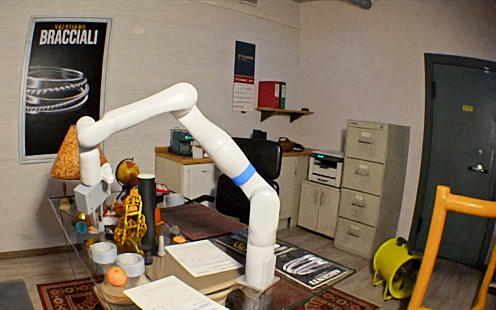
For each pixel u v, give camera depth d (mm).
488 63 2214
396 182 3081
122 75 2906
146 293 1012
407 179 3236
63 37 2447
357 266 2881
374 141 2897
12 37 2118
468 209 1221
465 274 2410
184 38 3229
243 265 1315
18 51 2199
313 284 1112
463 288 2159
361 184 3047
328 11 3812
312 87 4192
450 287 2238
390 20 3135
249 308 2210
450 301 2011
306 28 4141
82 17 2492
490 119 2324
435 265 2730
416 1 2788
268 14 3820
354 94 3700
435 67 2800
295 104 4395
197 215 1848
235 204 2427
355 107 3711
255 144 2356
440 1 2524
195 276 1158
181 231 1591
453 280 2351
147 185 1358
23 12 2115
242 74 3764
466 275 2385
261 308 2213
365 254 3033
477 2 2086
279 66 4106
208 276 1207
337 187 3453
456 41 2505
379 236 3036
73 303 1992
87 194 985
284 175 3680
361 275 2694
